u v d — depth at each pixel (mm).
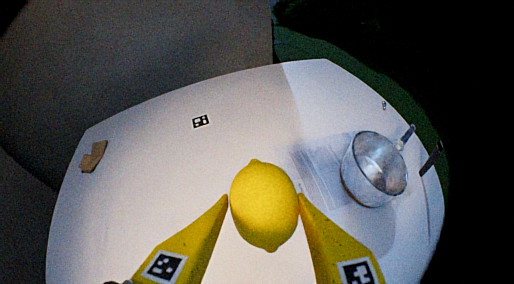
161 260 61
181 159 429
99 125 722
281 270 223
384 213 203
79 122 1089
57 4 318
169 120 559
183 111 572
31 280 696
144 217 347
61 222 396
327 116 399
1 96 485
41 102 802
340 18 2655
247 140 414
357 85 462
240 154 392
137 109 692
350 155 239
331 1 2792
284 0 4341
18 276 522
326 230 60
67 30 524
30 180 1139
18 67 462
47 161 1263
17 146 942
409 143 249
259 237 88
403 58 1418
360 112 376
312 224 68
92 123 1142
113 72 888
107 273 276
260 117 457
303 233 249
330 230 59
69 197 457
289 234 87
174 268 57
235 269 244
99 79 889
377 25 1335
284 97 493
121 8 574
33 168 1250
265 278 222
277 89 530
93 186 455
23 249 792
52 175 1444
